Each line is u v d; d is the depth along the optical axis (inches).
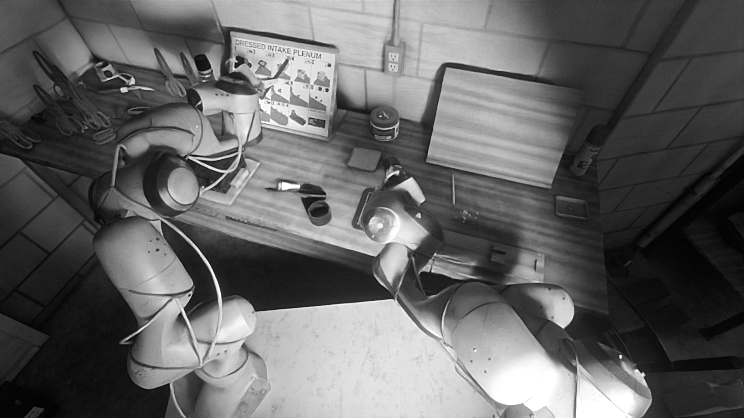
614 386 17.22
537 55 45.71
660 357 66.37
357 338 43.58
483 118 49.01
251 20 54.30
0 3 55.63
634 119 48.17
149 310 26.17
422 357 42.23
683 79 44.25
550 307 30.17
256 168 52.40
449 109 49.75
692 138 54.51
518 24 43.66
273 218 47.09
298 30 53.20
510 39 45.23
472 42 46.93
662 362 61.82
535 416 18.76
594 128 46.58
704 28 38.85
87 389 66.35
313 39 53.71
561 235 45.45
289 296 77.42
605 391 17.28
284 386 40.35
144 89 64.51
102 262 24.62
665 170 60.19
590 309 39.66
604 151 52.34
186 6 55.85
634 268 81.47
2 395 59.19
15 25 58.01
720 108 50.24
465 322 20.60
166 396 65.63
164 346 27.37
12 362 67.10
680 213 69.55
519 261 42.65
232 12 54.24
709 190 69.41
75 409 64.36
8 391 58.92
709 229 73.65
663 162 58.11
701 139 55.23
